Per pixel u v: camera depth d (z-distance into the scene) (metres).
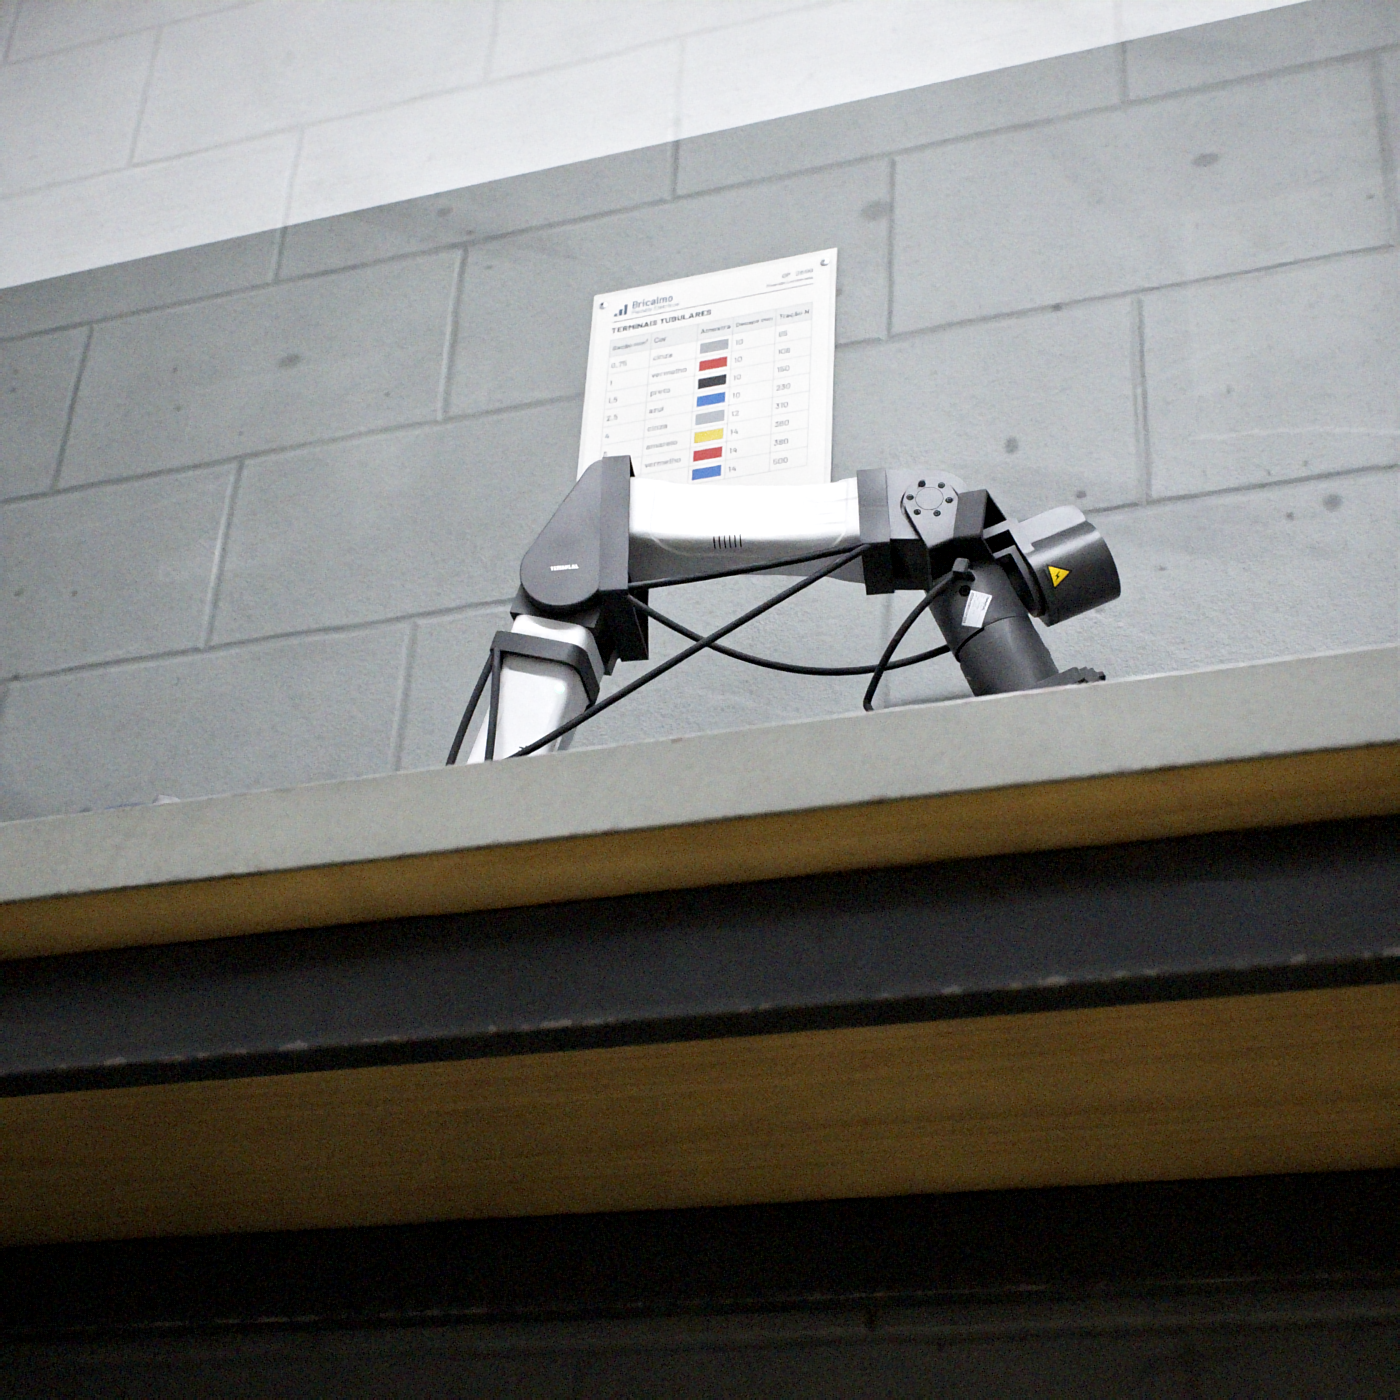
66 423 2.110
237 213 2.173
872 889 0.947
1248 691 0.863
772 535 1.543
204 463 2.019
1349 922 0.868
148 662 1.924
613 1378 1.467
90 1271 1.525
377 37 2.229
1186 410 1.680
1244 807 0.887
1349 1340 1.322
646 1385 1.457
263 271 2.118
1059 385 1.732
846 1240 1.351
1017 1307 1.399
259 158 2.202
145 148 2.272
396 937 1.019
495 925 1.003
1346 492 1.599
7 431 2.134
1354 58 1.788
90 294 2.190
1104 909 0.906
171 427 2.057
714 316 1.887
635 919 0.980
